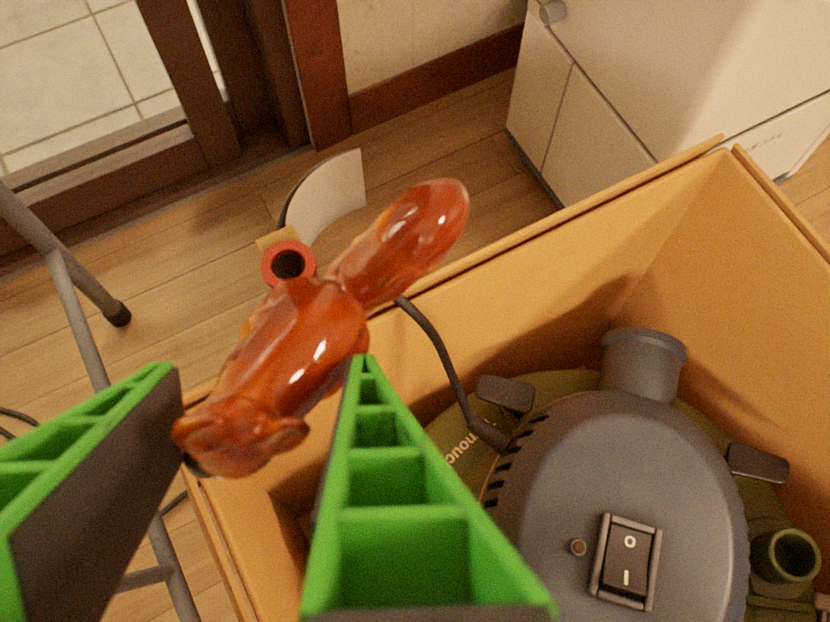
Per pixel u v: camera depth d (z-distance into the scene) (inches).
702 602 17.56
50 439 4.10
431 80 39.68
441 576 3.09
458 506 3.07
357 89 37.60
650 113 26.34
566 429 19.46
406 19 35.05
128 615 30.21
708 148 19.11
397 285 5.30
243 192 38.83
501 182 39.13
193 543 31.40
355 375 4.81
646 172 18.26
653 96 25.74
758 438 23.66
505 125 40.71
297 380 5.03
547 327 25.26
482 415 22.91
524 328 23.85
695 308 23.60
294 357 5.05
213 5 31.91
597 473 18.81
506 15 38.56
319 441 23.02
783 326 19.99
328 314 5.26
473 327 20.96
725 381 23.93
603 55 27.37
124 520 4.18
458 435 22.64
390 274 5.15
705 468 18.92
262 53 34.24
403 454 3.61
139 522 4.41
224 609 30.31
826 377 19.32
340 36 33.64
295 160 39.70
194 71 32.75
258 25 31.84
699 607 17.51
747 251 19.95
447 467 3.41
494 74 42.17
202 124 35.80
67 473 3.59
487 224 38.05
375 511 3.05
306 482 26.85
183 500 32.15
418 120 40.84
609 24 26.18
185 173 38.26
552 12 28.01
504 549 2.72
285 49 33.34
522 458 19.51
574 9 27.74
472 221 38.12
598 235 19.58
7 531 3.04
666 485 18.69
